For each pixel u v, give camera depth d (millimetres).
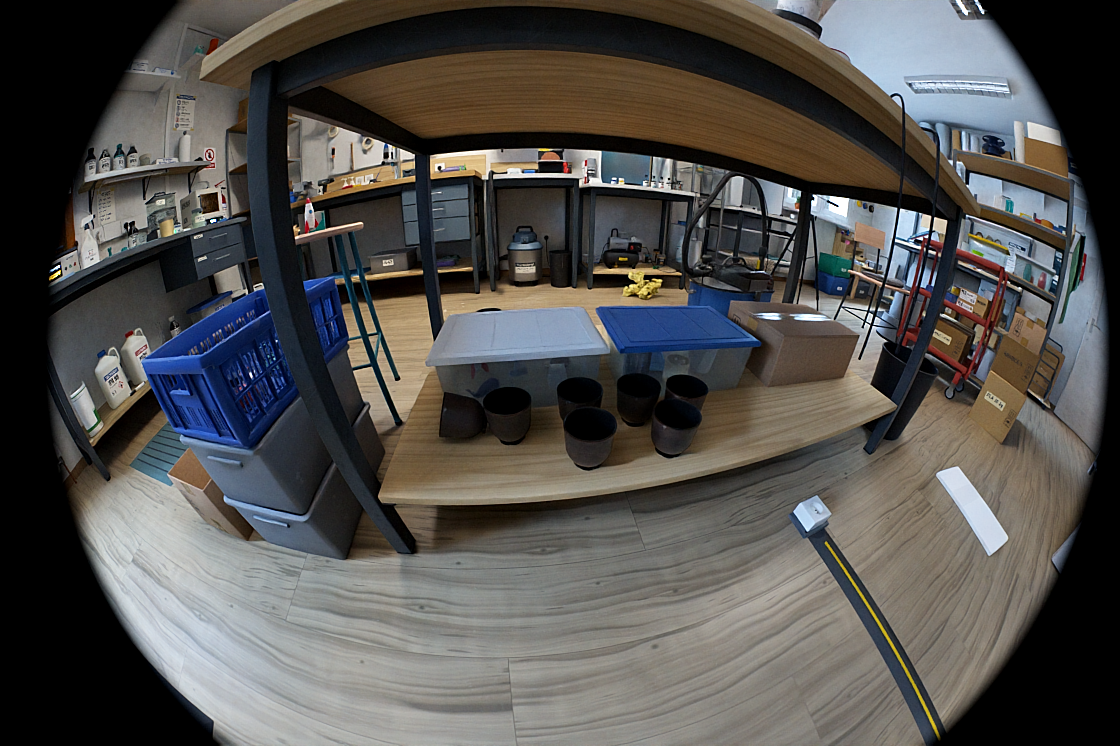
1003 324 1072
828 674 234
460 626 399
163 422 580
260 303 521
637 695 296
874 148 284
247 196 1528
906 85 1170
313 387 316
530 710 270
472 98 447
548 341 640
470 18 177
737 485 719
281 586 344
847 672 218
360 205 2166
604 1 174
